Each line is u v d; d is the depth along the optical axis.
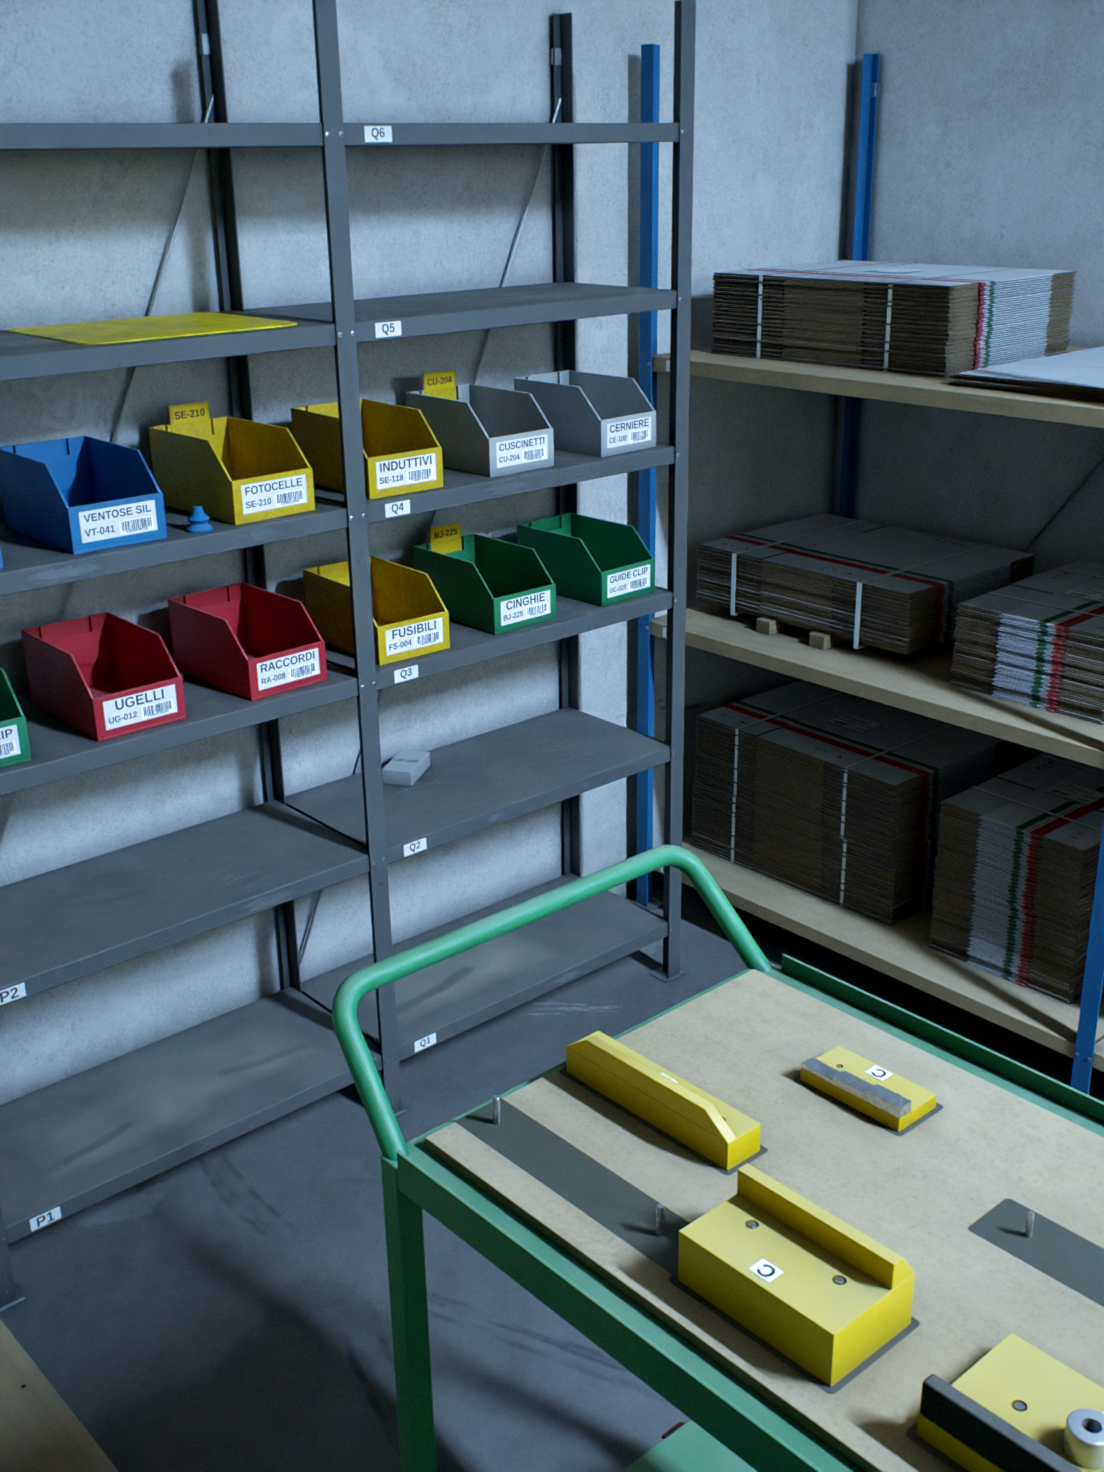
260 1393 2.256
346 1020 1.480
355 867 2.685
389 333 2.443
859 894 3.337
